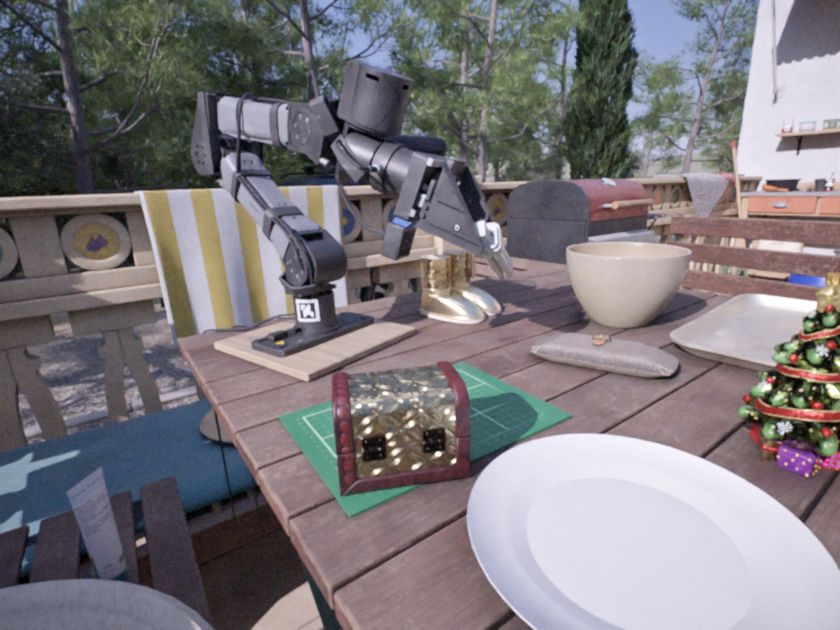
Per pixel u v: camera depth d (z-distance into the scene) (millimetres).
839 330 321
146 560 838
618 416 438
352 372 564
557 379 525
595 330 693
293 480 357
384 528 303
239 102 619
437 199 468
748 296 785
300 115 533
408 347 646
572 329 702
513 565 252
